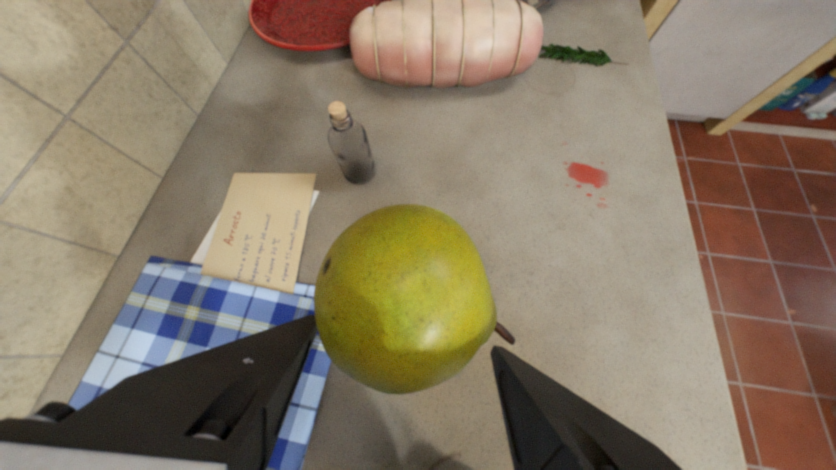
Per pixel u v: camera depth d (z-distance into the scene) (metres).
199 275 0.286
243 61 0.418
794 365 1.064
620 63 0.405
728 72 1.172
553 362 0.262
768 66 1.128
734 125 1.457
